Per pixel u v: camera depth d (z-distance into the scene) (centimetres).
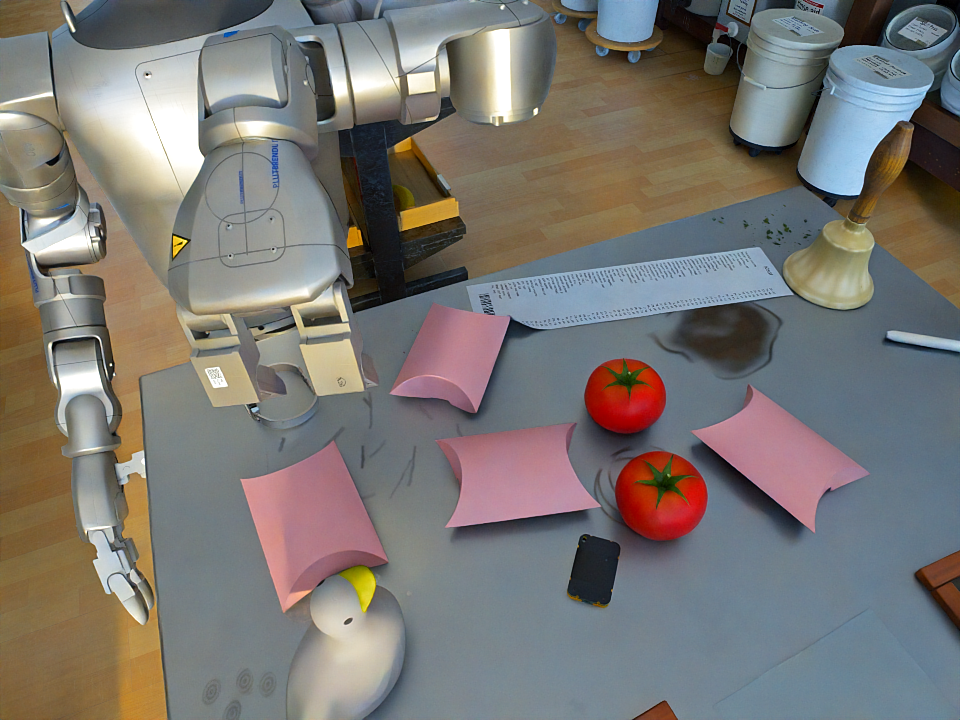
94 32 43.8
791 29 203.1
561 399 50.0
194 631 38.6
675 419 48.5
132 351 176.9
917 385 50.0
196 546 42.3
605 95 270.0
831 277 55.3
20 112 44.0
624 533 42.4
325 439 47.9
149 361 174.3
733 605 39.0
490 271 195.8
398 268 171.6
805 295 56.6
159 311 187.5
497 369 52.1
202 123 30.8
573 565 40.4
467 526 43.0
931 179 225.7
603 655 37.3
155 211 50.5
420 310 56.9
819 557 40.8
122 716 115.0
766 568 40.5
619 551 41.0
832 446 44.3
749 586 39.7
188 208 30.3
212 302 29.5
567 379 51.3
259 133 30.4
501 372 51.9
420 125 144.5
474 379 48.8
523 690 36.1
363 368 33.2
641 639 37.8
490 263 198.3
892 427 47.4
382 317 56.4
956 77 180.6
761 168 231.1
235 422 49.1
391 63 35.9
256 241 29.5
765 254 61.1
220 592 40.2
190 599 39.9
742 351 52.8
